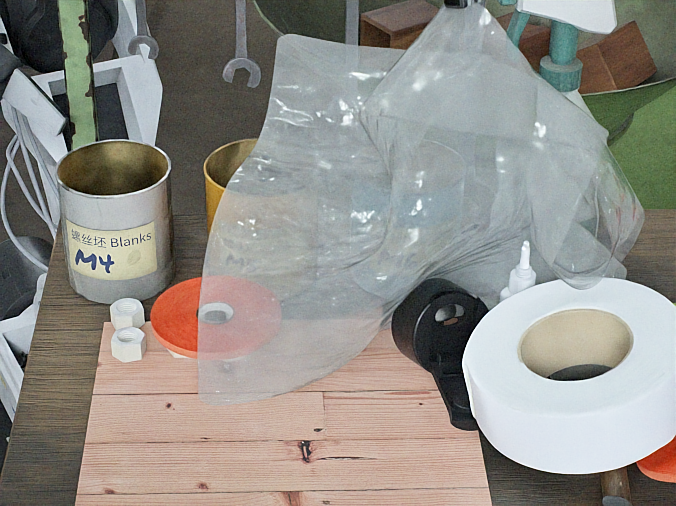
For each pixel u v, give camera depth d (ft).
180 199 9.381
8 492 3.245
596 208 3.839
